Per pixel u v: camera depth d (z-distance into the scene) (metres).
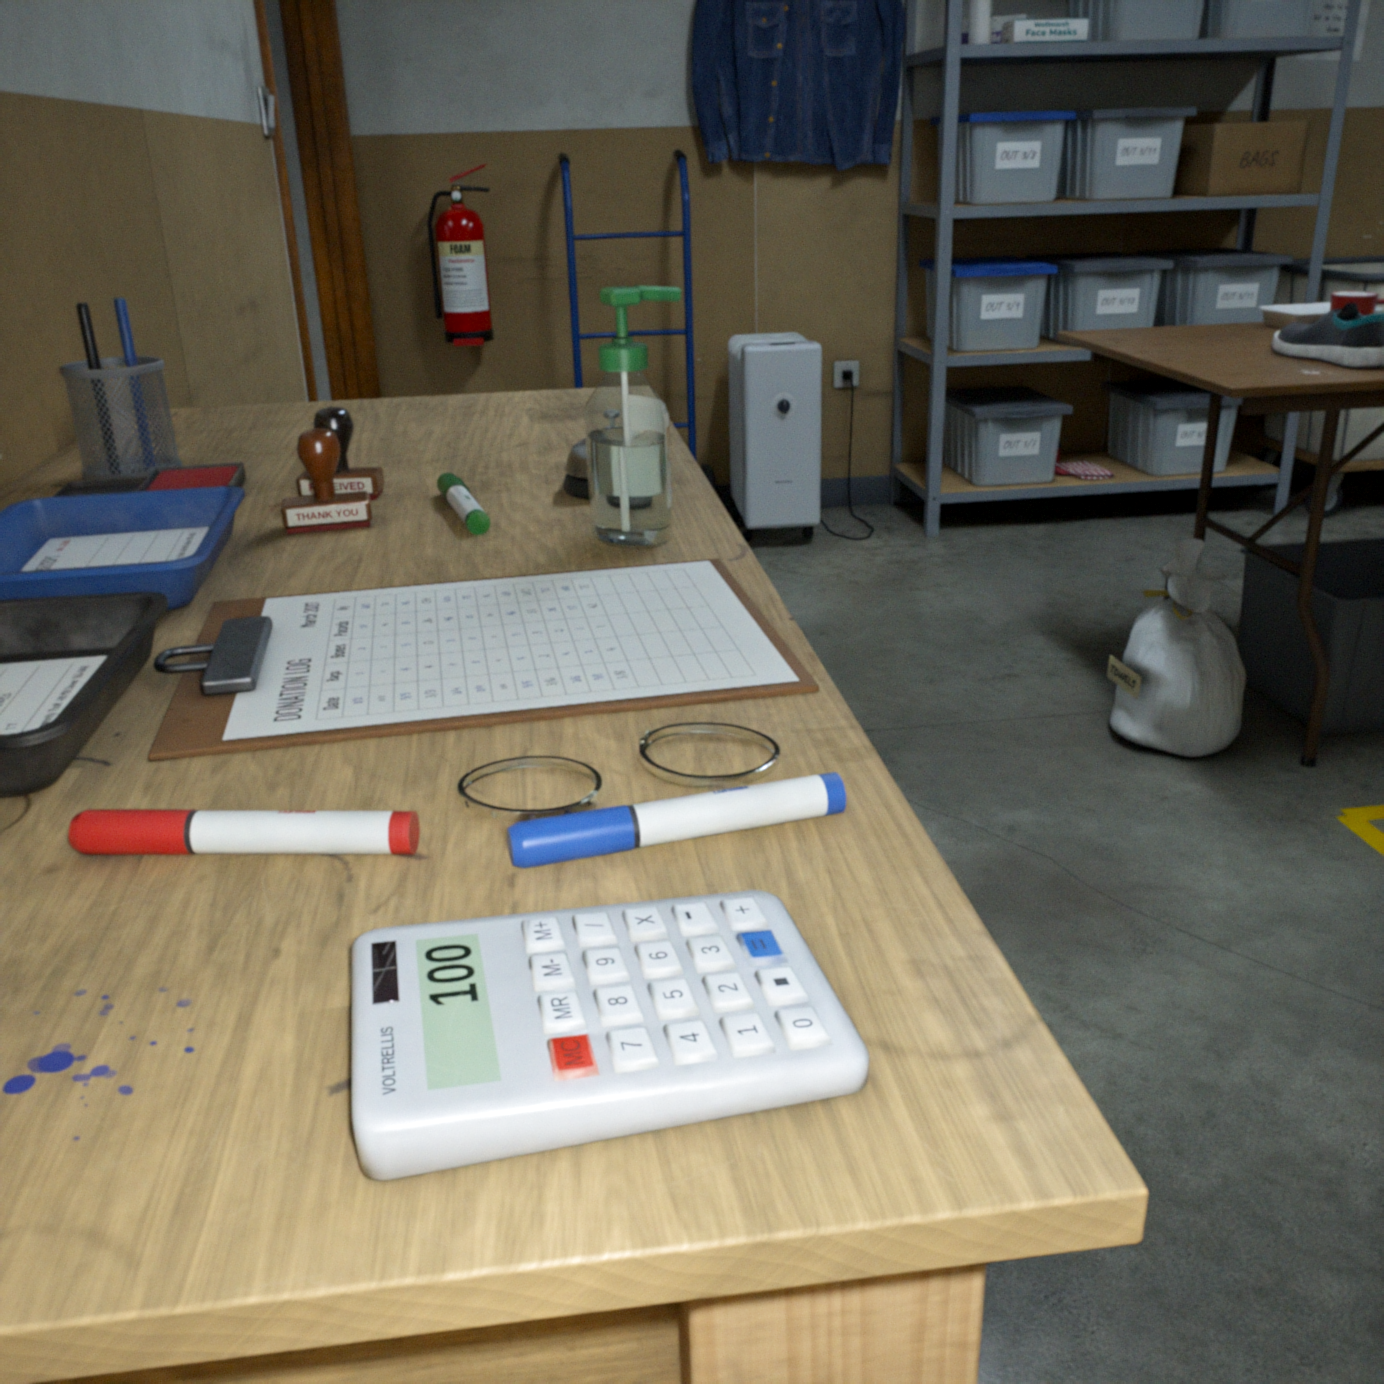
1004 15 4.008
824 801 0.525
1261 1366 1.325
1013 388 4.371
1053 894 2.164
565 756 0.595
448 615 0.769
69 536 0.941
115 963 0.450
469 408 1.422
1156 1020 1.848
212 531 0.841
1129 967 1.968
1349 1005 1.868
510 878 0.496
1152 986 1.922
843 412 4.405
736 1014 0.391
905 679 3.049
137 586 0.785
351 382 3.980
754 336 4.093
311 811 0.514
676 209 4.094
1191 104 4.178
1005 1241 0.340
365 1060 0.367
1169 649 2.594
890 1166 0.351
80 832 0.511
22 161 1.239
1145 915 2.098
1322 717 2.534
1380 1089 1.702
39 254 1.265
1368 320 2.293
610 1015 0.385
